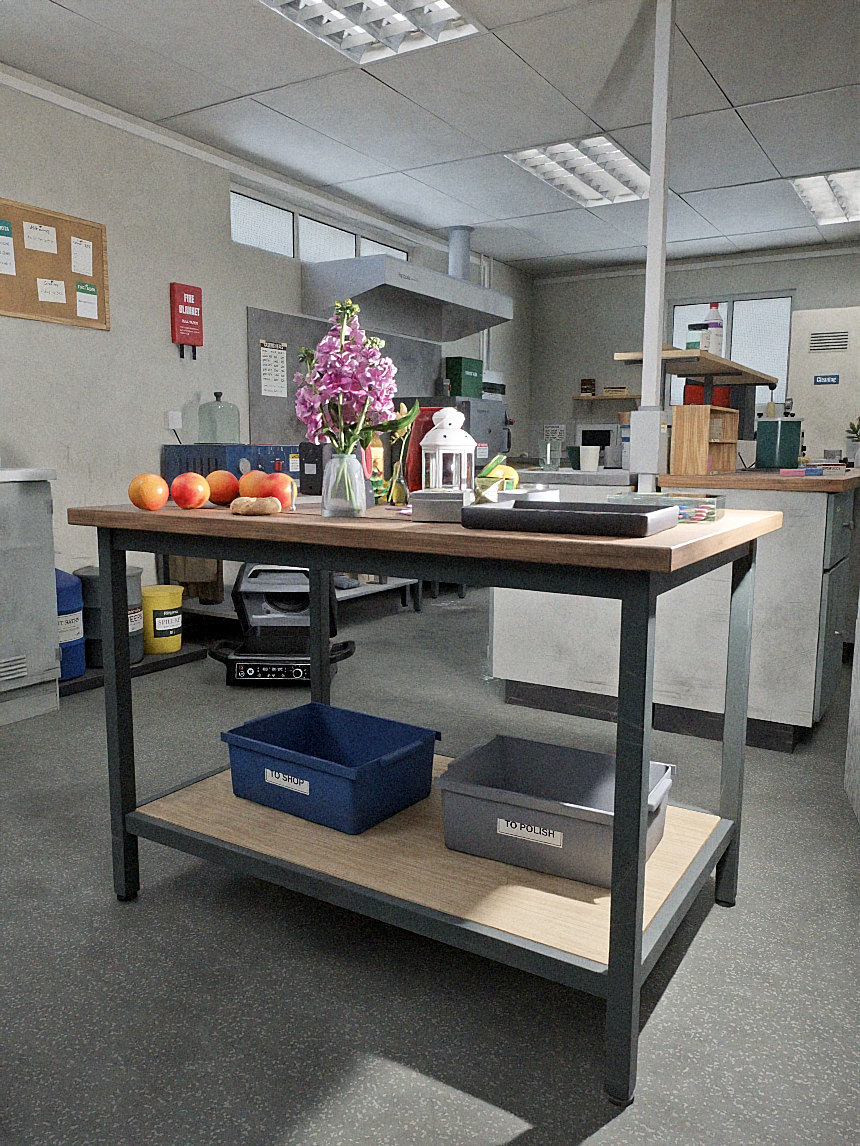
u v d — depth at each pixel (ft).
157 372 13.961
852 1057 4.688
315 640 7.934
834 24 10.249
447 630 15.557
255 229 16.061
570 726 10.234
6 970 5.412
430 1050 4.720
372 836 5.829
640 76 11.714
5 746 9.426
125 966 5.462
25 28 10.481
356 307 5.061
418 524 4.765
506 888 5.153
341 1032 4.860
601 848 5.110
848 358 19.512
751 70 11.506
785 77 11.717
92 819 7.603
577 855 5.193
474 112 13.015
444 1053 4.698
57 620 10.552
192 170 14.251
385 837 5.815
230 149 14.719
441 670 12.764
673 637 9.878
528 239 20.920
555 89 12.162
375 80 11.907
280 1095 4.386
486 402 19.163
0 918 6.005
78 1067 4.573
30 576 10.200
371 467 5.931
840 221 19.099
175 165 13.948
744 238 20.672
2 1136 4.114
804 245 21.352
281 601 12.800
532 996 5.191
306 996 5.176
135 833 6.110
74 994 5.180
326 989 5.244
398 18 10.514
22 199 11.796
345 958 5.563
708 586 9.607
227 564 15.624
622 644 4.046
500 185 16.623
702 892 6.422
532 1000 5.153
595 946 4.559
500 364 23.943
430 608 17.670
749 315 22.554
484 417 19.127
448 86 12.084
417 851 5.617
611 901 4.226
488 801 5.427
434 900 5.011
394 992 5.220
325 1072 4.549
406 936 5.818
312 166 15.572
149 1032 4.849
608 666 10.328
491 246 21.667
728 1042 4.800
